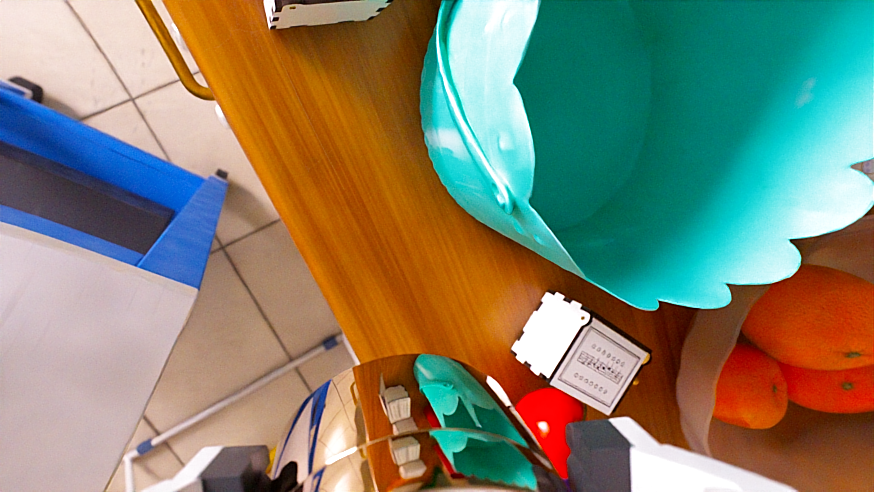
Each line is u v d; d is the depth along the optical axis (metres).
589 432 0.103
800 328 0.316
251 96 0.230
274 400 1.210
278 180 0.243
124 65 0.933
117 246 0.301
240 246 1.092
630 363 0.305
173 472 1.162
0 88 0.733
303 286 1.166
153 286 0.270
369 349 0.284
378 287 0.277
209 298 1.095
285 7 0.189
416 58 0.253
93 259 0.257
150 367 0.279
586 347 0.288
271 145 0.238
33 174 0.665
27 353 0.256
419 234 0.278
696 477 0.083
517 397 0.334
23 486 0.272
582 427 0.106
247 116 0.231
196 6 0.213
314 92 0.239
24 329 0.253
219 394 1.156
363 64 0.245
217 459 0.103
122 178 0.789
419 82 0.257
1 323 0.249
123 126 0.956
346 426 0.104
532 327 0.315
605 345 0.293
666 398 0.390
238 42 0.222
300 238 0.255
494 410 0.112
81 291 0.257
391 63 0.249
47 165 0.701
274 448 1.232
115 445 0.283
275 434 1.233
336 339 1.210
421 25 0.250
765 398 0.330
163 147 0.991
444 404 0.107
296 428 0.118
